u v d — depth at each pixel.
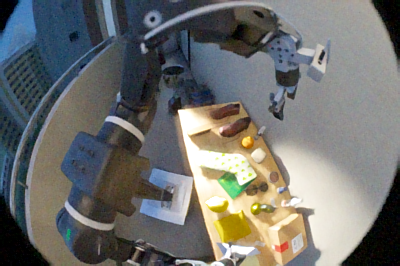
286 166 0.490
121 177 0.155
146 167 0.248
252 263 0.201
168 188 0.721
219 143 0.674
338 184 0.169
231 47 0.168
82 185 0.095
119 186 0.148
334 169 0.208
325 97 0.261
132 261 0.119
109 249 0.077
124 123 0.200
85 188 0.094
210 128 0.697
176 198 0.681
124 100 0.204
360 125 0.117
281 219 0.345
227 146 0.660
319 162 0.290
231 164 0.570
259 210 0.395
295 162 0.429
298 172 0.402
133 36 0.125
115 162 0.143
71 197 0.089
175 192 0.710
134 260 0.125
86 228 0.069
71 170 0.104
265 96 0.618
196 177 0.543
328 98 0.249
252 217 0.387
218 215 0.412
